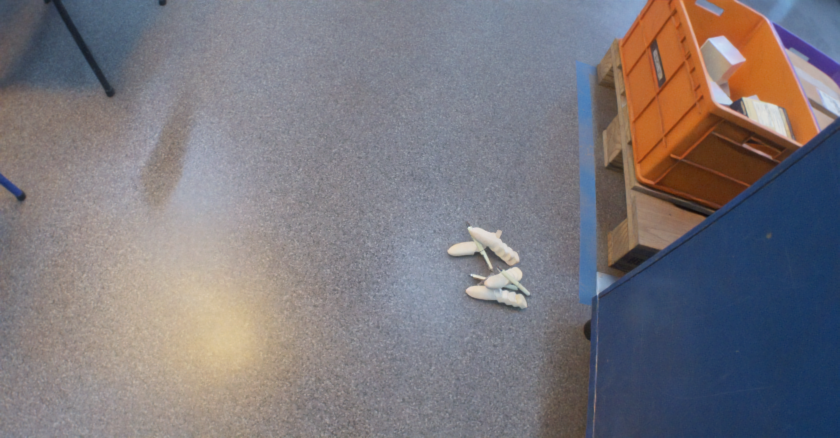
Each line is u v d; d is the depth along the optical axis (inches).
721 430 20.67
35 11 44.80
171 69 45.03
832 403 14.73
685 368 25.14
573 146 52.31
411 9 57.43
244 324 35.47
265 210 40.32
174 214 38.09
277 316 36.41
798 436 15.89
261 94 45.99
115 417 29.60
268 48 49.15
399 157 46.09
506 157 49.18
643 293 31.96
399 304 39.27
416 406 35.69
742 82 49.64
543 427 37.01
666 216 43.27
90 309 32.60
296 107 46.17
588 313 42.89
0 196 34.22
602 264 45.78
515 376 38.58
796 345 17.58
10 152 36.32
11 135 37.09
